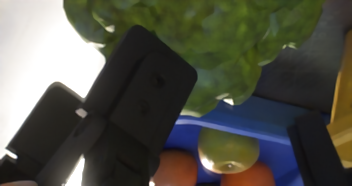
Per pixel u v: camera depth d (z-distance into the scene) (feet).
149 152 0.589
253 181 2.090
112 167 0.505
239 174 2.109
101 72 0.622
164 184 2.039
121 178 0.500
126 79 0.626
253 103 1.726
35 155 0.819
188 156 2.066
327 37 1.485
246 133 1.626
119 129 0.579
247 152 1.786
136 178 0.518
